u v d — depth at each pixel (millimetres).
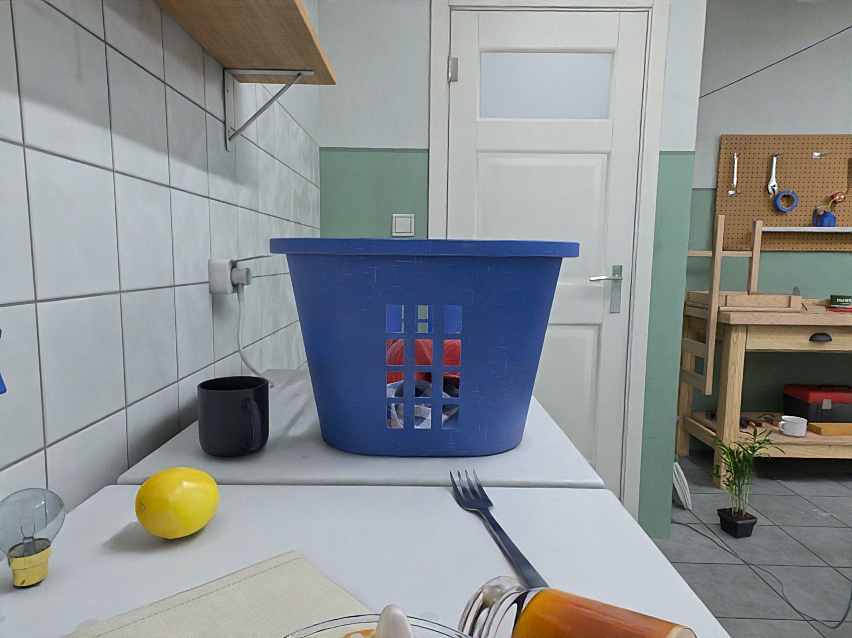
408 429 674
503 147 2012
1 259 504
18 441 528
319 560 451
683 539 2181
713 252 2600
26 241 534
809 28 2953
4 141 509
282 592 400
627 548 477
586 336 2096
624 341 2095
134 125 728
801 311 2663
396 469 644
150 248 771
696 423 2947
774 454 2664
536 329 667
